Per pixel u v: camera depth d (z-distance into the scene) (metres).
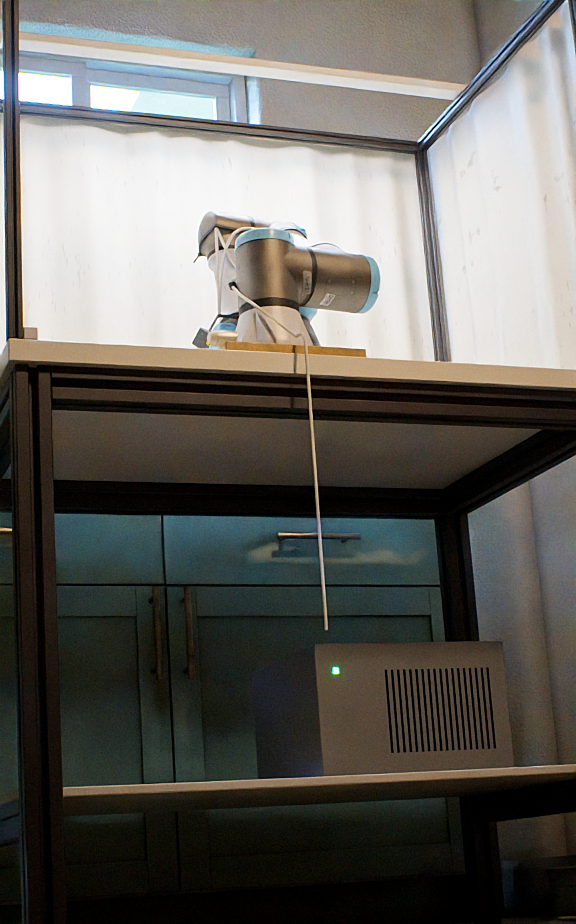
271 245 2.230
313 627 2.890
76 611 2.733
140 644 2.757
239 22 3.760
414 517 2.799
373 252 2.981
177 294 2.813
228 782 1.981
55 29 3.599
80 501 2.563
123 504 2.587
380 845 2.821
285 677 2.375
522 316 2.696
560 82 2.568
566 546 3.516
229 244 2.437
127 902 2.694
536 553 3.645
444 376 2.184
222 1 3.759
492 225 2.796
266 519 2.907
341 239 2.971
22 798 1.870
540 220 2.608
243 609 2.843
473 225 2.884
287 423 2.332
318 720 2.236
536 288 2.665
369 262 2.306
